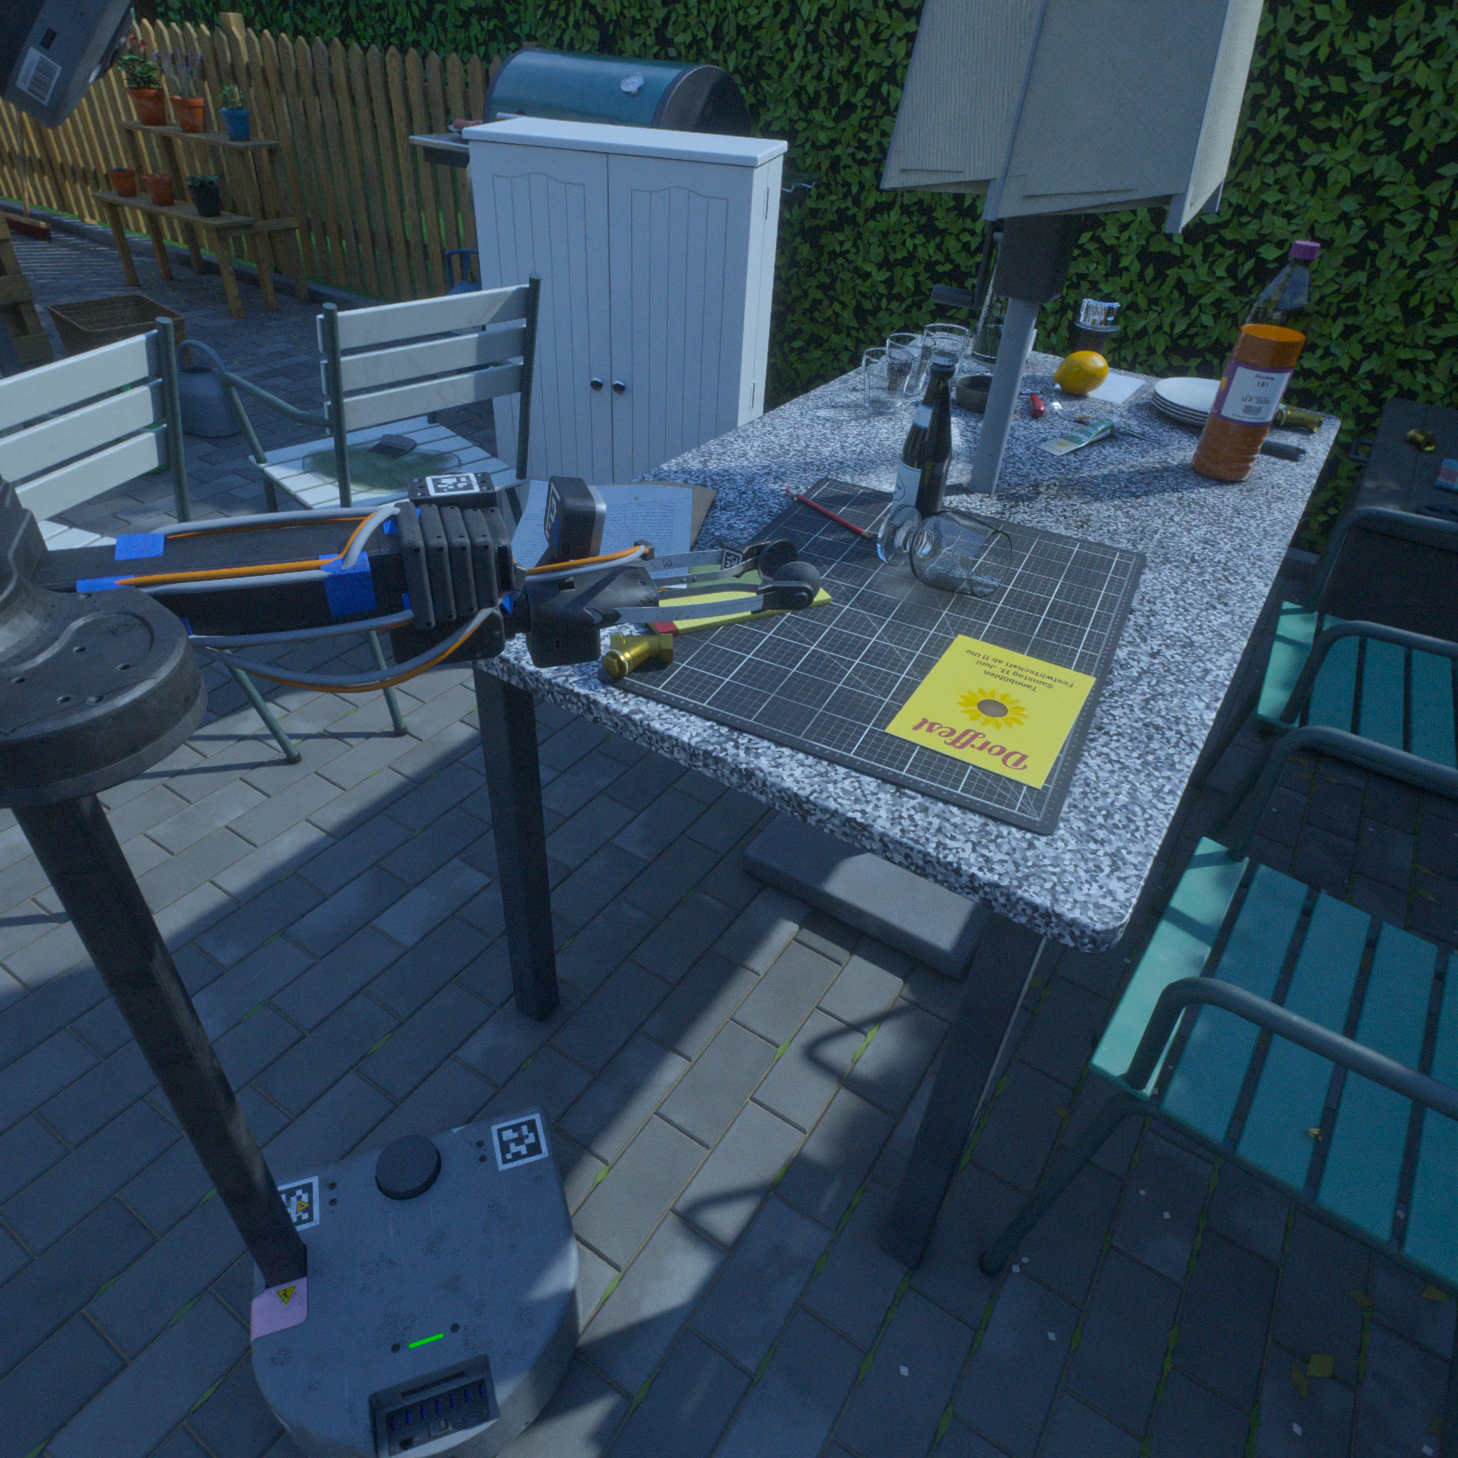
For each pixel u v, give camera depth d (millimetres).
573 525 663
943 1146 1060
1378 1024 1028
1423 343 2522
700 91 2683
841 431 1528
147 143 4986
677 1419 1086
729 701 917
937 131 1058
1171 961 1071
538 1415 1082
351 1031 1463
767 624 1035
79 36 449
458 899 1685
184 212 4296
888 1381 1127
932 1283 1217
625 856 1792
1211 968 1651
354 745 2011
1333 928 1132
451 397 1828
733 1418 1093
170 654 453
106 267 5027
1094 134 971
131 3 477
